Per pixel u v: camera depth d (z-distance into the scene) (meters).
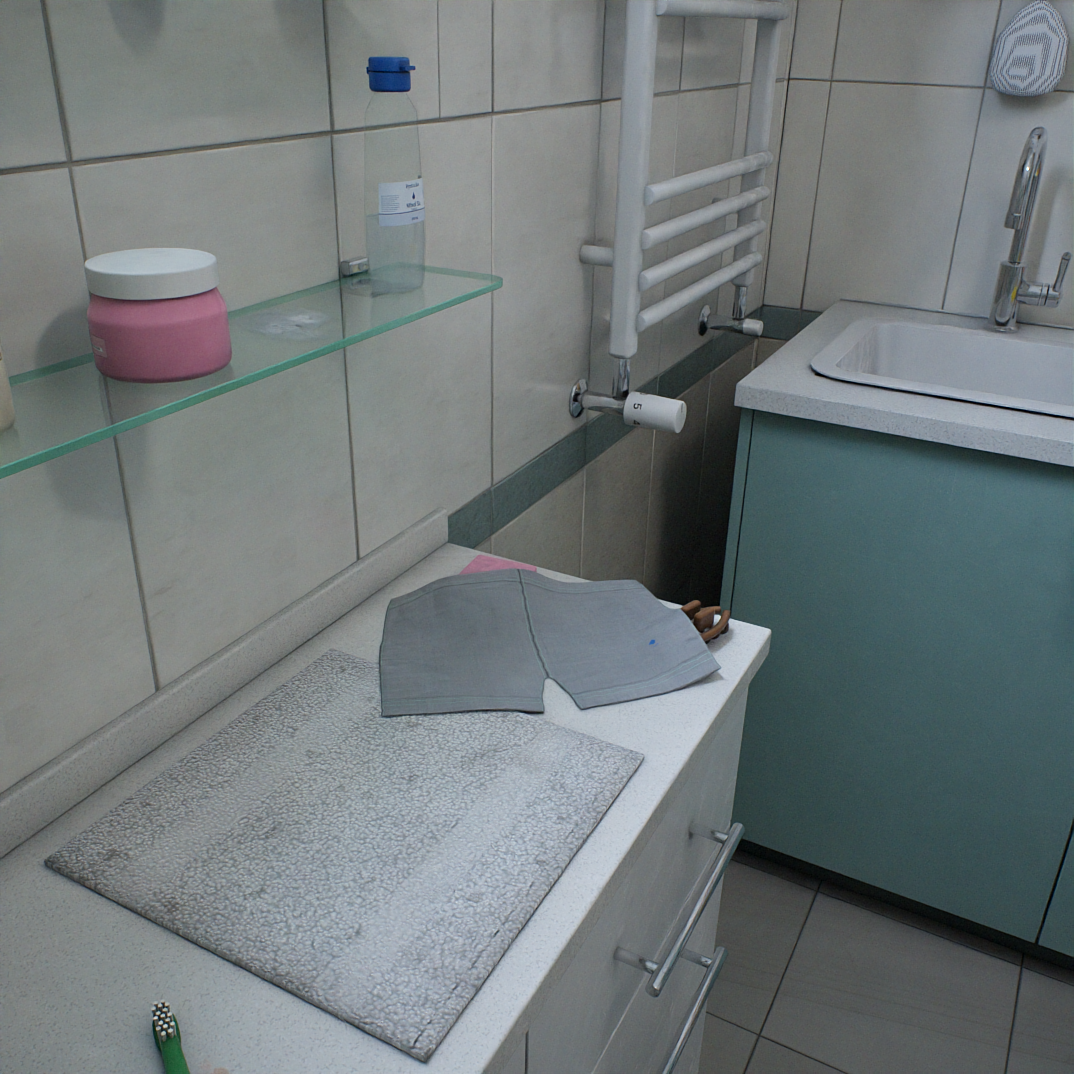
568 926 0.655
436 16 0.925
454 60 0.963
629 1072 0.936
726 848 0.899
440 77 0.950
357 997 0.599
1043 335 1.760
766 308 2.039
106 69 0.645
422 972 0.615
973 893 1.647
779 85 1.825
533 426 1.277
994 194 1.778
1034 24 1.614
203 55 0.709
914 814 1.643
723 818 1.050
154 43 0.672
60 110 0.627
